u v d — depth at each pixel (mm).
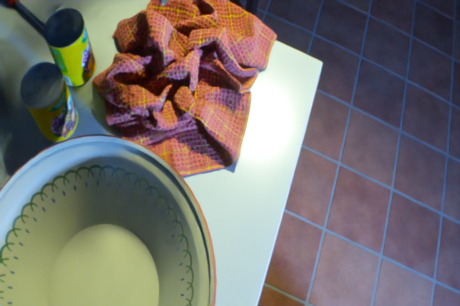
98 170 580
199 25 741
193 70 692
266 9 1788
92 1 795
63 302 566
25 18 764
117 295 580
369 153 1565
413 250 1432
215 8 794
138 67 695
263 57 774
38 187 551
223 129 697
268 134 721
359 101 1653
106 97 678
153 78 708
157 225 589
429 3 1942
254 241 646
